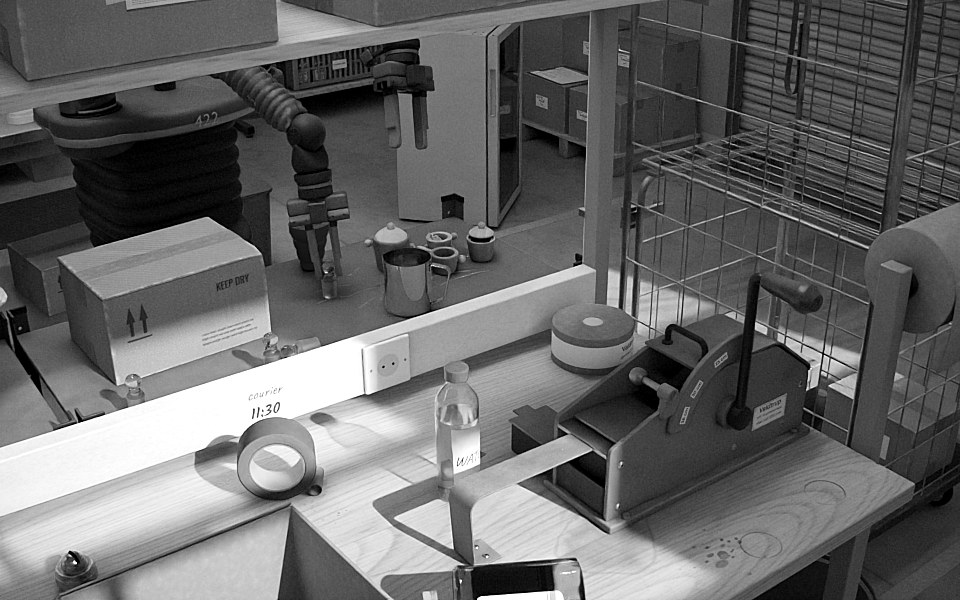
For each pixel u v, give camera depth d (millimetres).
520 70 5069
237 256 1918
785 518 1569
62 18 1169
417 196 4972
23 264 3827
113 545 1531
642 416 1591
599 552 1513
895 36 4619
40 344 1973
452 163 4863
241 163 5816
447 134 4814
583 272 2082
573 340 1938
